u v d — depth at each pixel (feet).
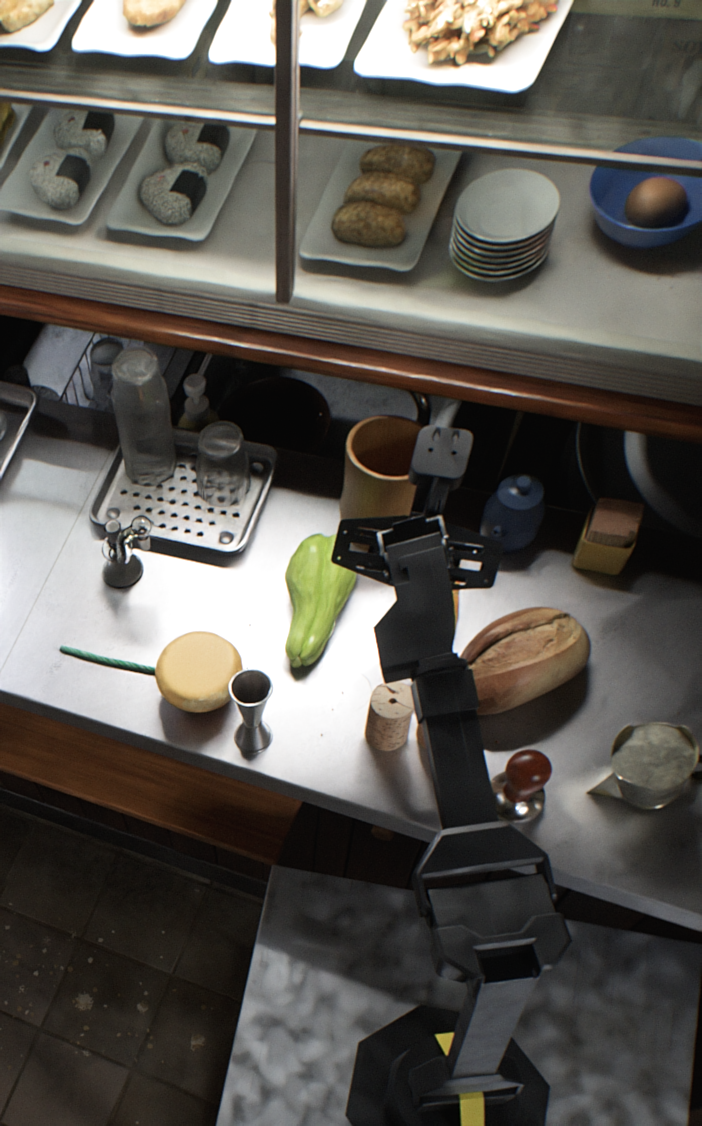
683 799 3.608
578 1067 3.910
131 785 5.224
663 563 3.908
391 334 3.709
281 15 2.916
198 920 7.066
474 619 4.000
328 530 4.270
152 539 4.429
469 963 2.735
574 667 3.666
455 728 2.921
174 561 4.382
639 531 3.972
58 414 4.782
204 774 5.157
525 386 3.618
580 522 4.037
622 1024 3.926
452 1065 3.354
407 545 2.997
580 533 3.972
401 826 3.848
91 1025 6.987
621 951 4.012
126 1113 6.743
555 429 5.294
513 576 4.024
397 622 2.977
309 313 3.780
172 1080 6.749
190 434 4.500
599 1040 3.925
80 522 4.554
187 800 5.131
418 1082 3.515
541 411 3.627
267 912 4.366
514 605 3.983
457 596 3.962
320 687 4.046
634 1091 3.842
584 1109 3.859
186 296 3.958
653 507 4.695
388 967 4.184
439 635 2.930
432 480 3.167
